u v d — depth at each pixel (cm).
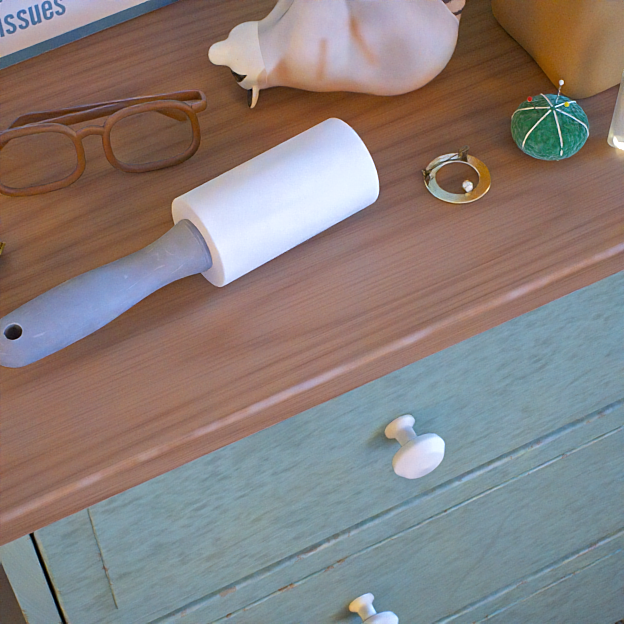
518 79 82.7
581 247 74.9
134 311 72.6
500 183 77.7
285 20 77.4
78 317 68.3
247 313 72.5
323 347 71.1
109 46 84.8
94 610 82.2
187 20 86.1
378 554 95.6
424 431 85.1
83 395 69.5
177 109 76.7
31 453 67.5
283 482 81.2
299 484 82.3
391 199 77.1
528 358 84.5
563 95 81.8
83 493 67.0
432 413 83.8
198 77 83.1
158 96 78.3
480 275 73.8
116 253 75.0
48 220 76.5
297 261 74.5
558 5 77.9
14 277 74.1
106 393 69.6
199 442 68.7
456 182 77.8
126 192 77.6
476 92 82.1
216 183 71.4
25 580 76.6
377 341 71.3
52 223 76.3
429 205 76.8
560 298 80.8
